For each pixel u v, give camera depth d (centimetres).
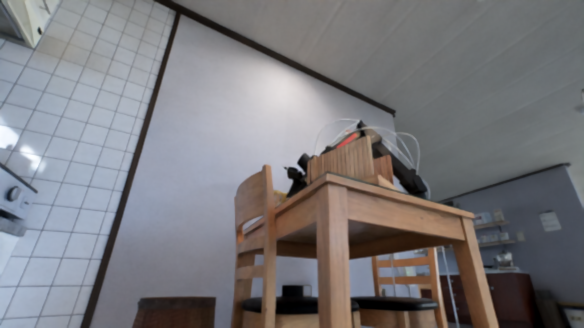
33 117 129.7
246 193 94.7
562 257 403.1
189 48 189.1
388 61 236.3
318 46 222.3
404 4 189.5
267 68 223.4
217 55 200.1
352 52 227.5
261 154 191.7
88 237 125.4
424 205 80.4
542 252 424.5
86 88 145.8
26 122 127.8
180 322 80.7
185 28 192.9
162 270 136.3
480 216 505.9
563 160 410.3
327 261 57.4
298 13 196.0
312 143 222.3
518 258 450.9
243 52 215.0
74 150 133.7
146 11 180.8
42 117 131.5
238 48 213.6
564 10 194.5
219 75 195.1
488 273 442.5
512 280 411.0
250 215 90.4
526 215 451.9
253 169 184.1
